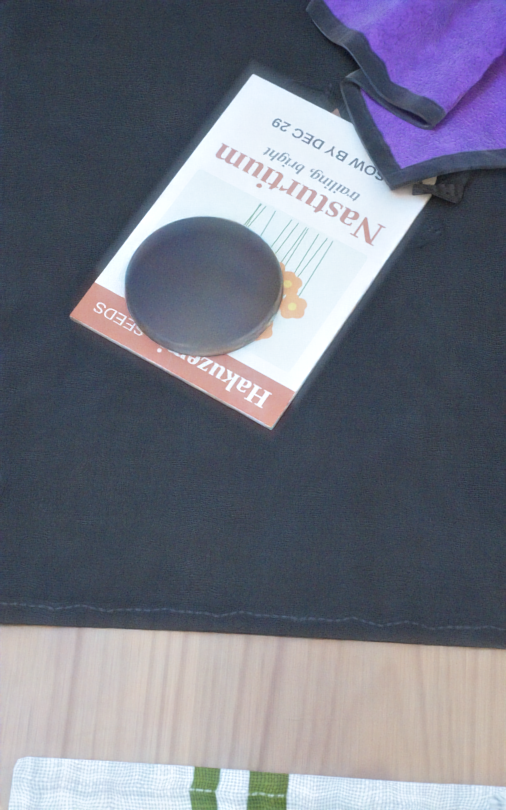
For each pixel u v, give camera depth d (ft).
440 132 2.254
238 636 1.991
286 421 2.101
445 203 2.221
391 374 2.128
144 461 2.080
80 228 2.213
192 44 2.342
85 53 2.326
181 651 1.983
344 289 2.167
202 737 1.940
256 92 2.295
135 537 2.038
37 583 2.009
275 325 2.145
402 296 2.174
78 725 1.946
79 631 1.994
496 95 2.296
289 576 2.015
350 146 2.258
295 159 2.250
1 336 2.143
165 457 2.082
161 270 2.159
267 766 1.926
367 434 2.093
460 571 2.018
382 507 2.052
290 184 2.233
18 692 1.963
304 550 2.029
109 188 2.240
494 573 2.016
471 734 1.941
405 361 2.136
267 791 1.910
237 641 1.988
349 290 2.166
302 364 2.122
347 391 2.118
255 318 2.133
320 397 2.115
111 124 2.280
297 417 2.103
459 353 2.141
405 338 2.150
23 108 2.286
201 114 2.292
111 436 2.093
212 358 2.126
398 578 2.014
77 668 1.975
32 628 1.995
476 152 2.239
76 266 2.191
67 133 2.270
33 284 2.176
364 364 2.133
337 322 2.147
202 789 1.911
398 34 2.268
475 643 1.980
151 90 2.306
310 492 2.062
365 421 2.101
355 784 1.913
